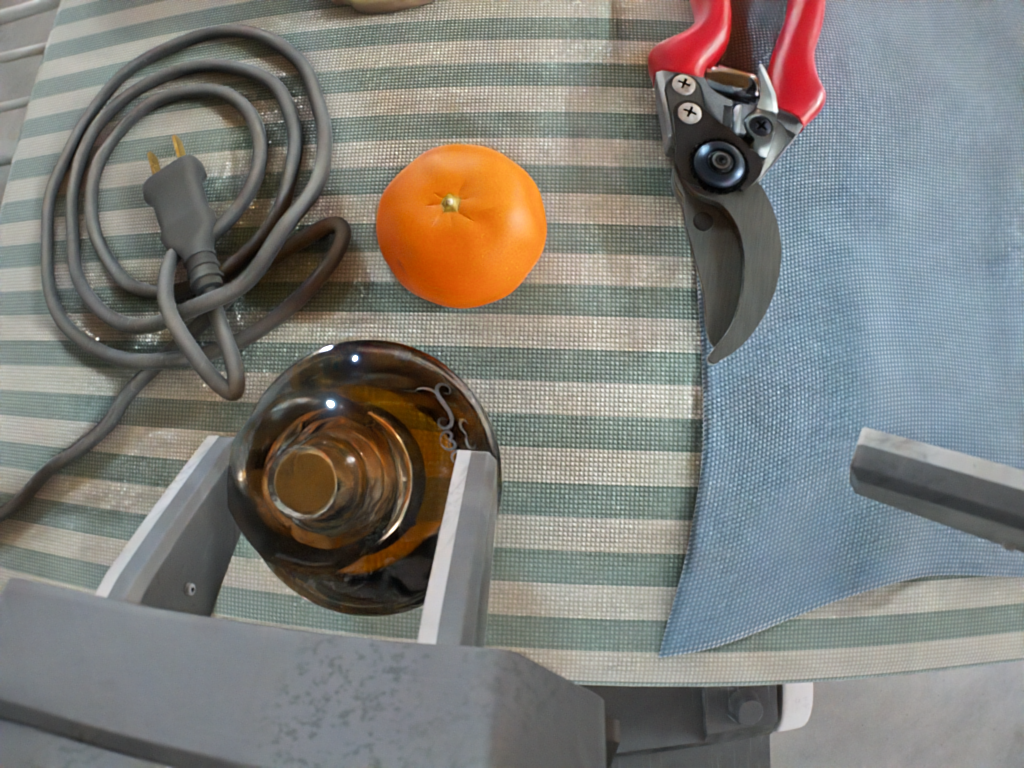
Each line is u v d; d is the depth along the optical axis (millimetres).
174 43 232
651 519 199
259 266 203
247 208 220
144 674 78
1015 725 937
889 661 186
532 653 196
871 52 212
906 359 197
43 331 225
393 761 72
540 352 208
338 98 226
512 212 178
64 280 227
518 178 183
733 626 191
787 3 210
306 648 85
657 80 202
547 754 78
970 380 194
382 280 215
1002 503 82
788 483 195
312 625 202
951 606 186
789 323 202
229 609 205
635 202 212
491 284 186
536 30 224
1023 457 189
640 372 205
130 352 220
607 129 216
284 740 73
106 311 215
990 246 199
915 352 197
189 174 215
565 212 213
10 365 225
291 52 224
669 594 195
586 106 218
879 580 186
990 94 207
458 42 225
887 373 196
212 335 218
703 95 197
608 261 210
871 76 211
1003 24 209
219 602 206
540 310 210
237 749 71
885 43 212
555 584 198
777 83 196
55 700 73
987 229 200
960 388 194
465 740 75
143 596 105
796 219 206
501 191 178
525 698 82
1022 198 199
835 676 189
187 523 123
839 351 198
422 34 227
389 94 225
